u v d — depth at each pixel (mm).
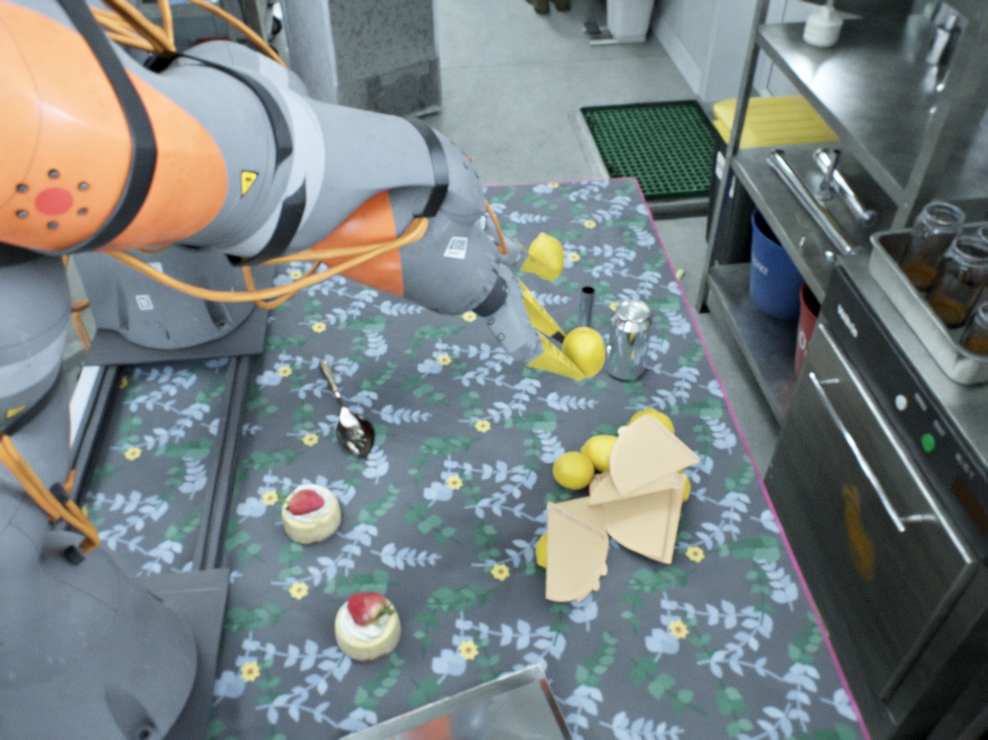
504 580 1124
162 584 1079
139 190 465
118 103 446
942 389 1257
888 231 1440
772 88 3512
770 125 2555
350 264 712
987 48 1322
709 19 3594
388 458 1278
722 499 1221
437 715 991
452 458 1278
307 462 1272
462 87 3857
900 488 1336
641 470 1178
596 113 3619
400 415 1342
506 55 4106
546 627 1075
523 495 1227
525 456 1280
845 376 1474
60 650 804
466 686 1018
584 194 1810
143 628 916
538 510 1207
